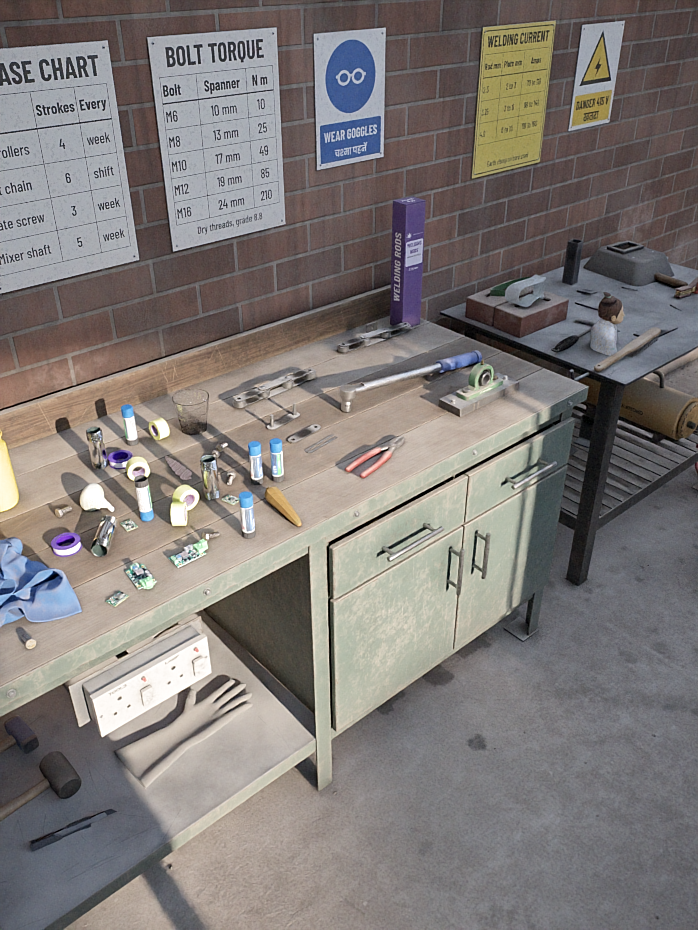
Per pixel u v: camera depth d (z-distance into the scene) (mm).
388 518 1787
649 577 2795
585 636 2560
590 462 2527
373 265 2446
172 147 1870
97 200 1804
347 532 1914
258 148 2020
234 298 2159
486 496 2017
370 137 2238
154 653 1455
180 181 1917
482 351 2298
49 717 2045
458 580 2014
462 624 2204
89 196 1788
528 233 2883
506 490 2070
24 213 1712
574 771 2145
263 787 1922
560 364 2486
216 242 2053
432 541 1937
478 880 1898
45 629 1376
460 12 2274
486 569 2076
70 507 1658
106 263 1877
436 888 1882
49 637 1361
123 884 1719
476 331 2696
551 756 2185
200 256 2039
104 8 1656
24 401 1885
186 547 1539
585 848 1963
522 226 2844
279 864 1932
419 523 1869
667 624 2603
